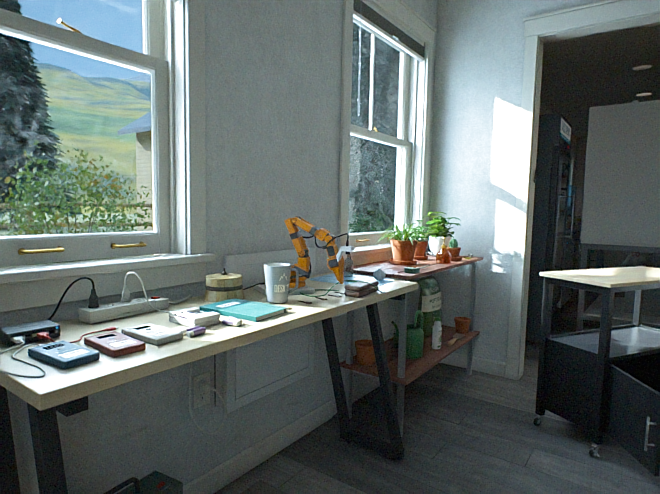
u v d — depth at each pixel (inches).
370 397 96.77
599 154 135.14
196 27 55.45
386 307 103.18
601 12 93.25
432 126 117.05
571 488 66.23
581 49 151.62
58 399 28.21
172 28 55.62
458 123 113.11
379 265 89.52
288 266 53.59
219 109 60.07
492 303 110.97
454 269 116.14
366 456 73.72
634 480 68.50
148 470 55.09
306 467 70.27
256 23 64.40
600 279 75.68
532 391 101.62
